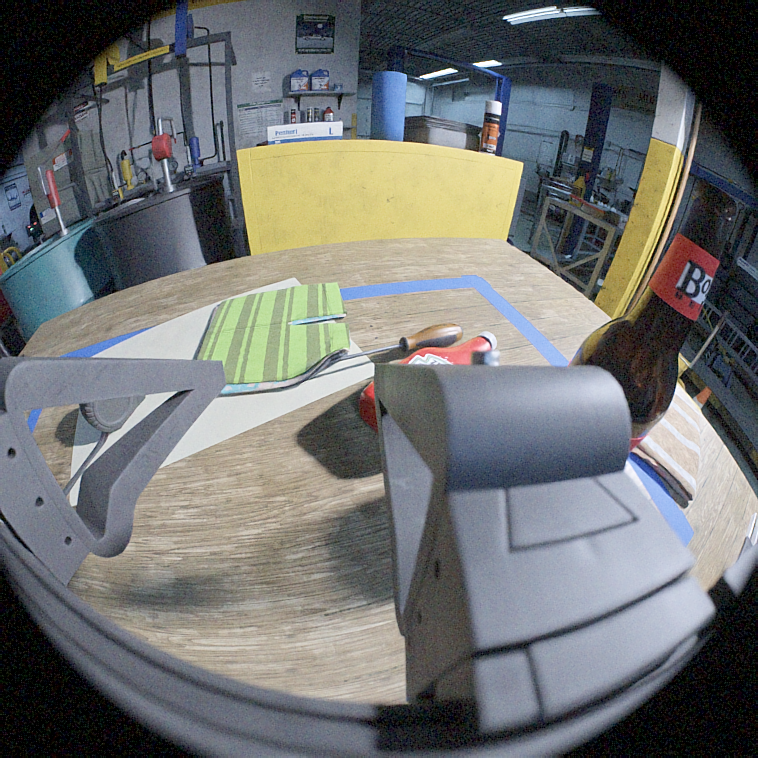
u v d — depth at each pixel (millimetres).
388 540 210
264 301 437
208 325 397
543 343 406
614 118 3109
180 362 75
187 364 78
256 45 1474
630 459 256
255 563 186
